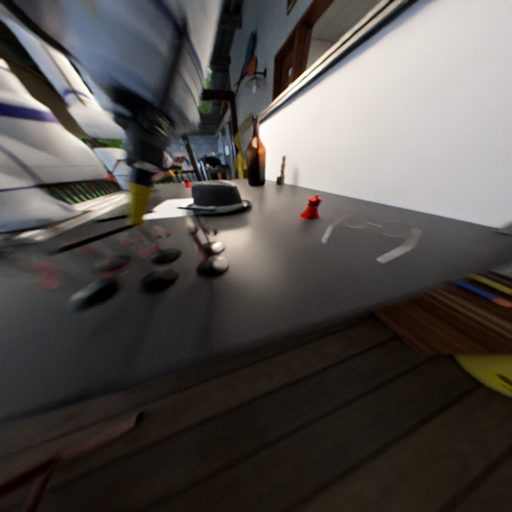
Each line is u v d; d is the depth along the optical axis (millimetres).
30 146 318
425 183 381
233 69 2217
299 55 1100
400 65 363
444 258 219
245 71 1891
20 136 302
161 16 94
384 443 429
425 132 356
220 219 421
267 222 383
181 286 191
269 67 1424
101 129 517
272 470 399
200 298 172
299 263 223
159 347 127
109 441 453
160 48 101
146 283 194
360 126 489
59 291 192
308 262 225
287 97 747
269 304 161
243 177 3243
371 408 490
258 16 1349
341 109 534
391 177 447
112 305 169
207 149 5903
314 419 476
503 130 265
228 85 2718
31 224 341
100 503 369
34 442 458
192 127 170
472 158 304
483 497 356
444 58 302
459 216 342
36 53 436
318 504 357
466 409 479
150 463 416
